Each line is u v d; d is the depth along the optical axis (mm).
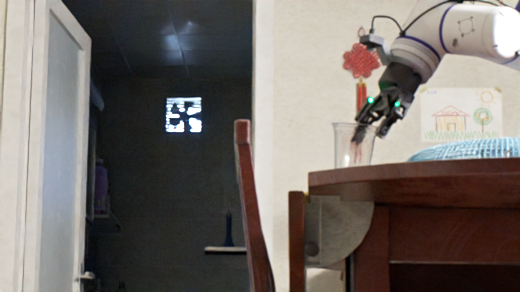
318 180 2585
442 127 5281
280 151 5358
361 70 5365
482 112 5269
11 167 5500
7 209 5466
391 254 2733
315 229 2712
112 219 8246
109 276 8176
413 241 2732
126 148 8324
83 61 6462
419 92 5324
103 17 7273
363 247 2725
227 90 8304
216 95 8308
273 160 5355
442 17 3024
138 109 8364
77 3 7067
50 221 5887
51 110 5935
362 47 5383
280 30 5460
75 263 6267
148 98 8369
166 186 8238
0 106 5571
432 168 2462
